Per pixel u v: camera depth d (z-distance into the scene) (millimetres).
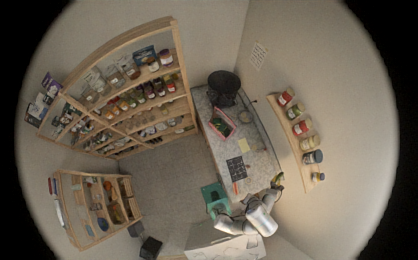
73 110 504
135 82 664
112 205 1267
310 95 479
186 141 2126
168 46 753
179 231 1612
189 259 818
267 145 1137
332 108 351
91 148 1172
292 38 389
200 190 1864
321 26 163
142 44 629
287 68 565
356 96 175
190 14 523
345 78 204
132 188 1751
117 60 588
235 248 871
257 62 829
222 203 1078
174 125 1662
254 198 683
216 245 893
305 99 529
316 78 387
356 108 194
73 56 299
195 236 1190
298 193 766
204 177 1934
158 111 1330
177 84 1039
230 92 975
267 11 391
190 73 1159
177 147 2091
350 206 201
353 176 233
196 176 1938
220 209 918
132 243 1194
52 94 259
